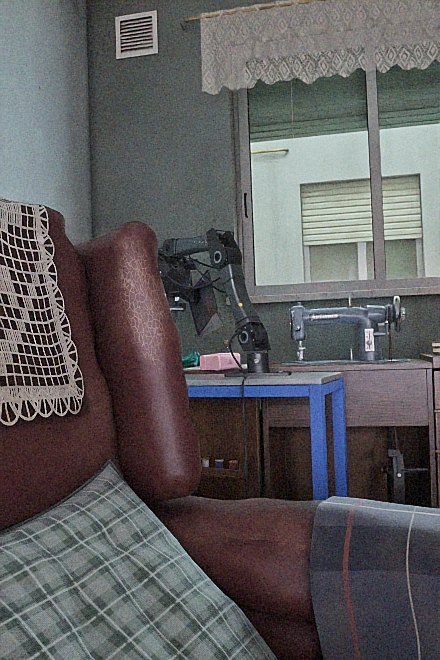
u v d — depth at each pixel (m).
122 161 2.774
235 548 0.787
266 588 0.755
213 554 0.803
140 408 0.857
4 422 0.669
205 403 2.221
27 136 2.270
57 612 0.539
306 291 2.683
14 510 0.655
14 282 0.745
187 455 0.847
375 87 2.629
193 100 2.705
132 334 0.870
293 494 2.521
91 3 2.819
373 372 2.051
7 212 0.775
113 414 0.886
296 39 2.541
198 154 2.696
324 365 2.112
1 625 0.500
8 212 0.780
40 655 0.496
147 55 2.755
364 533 0.726
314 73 2.535
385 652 0.676
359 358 2.276
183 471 0.841
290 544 0.768
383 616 0.679
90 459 0.779
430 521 0.730
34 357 0.735
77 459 0.755
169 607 0.613
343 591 0.702
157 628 0.591
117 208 2.776
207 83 2.625
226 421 2.168
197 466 0.858
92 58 2.813
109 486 0.743
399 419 2.031
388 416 2.038
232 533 0.820
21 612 0.519
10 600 0.525
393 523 0.729
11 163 2.157
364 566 0.700
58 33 2.542
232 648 0.614
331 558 0.720
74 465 0.748
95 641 0.546
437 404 1.986
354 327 2.541
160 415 0.844
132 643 0.554
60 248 0.844
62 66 2.568
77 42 2.719
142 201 2.750
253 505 0.862
